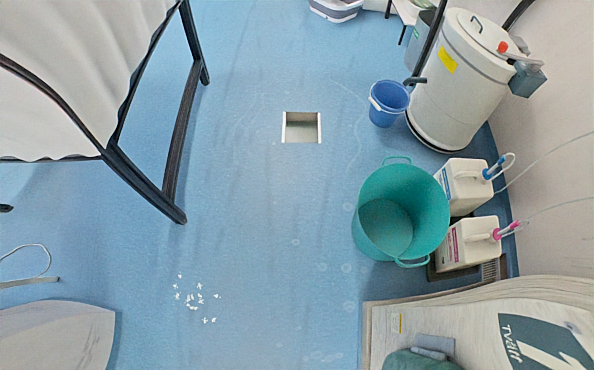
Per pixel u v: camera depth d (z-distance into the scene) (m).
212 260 1.163
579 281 0.468
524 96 0.835
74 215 1.200
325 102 1.563
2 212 1.162
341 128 1.486
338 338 1.022
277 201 1.296
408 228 1.244
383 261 1.178
